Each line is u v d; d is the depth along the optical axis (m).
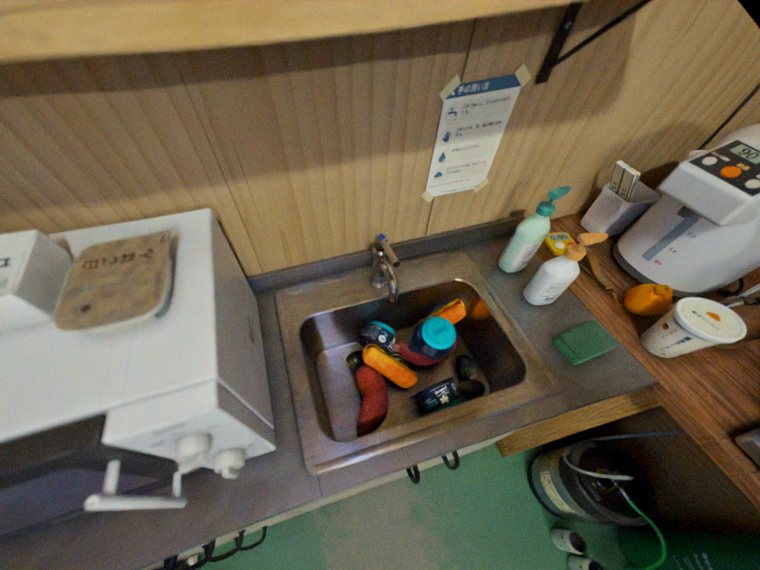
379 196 0.626
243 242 0.616
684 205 0.555
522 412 0.557
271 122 0.456
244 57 0.389
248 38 0.228
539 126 0.607
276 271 0.695
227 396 0.338
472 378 0.762
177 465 0.411
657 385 0.595
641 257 0.698
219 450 0.415
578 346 0.598
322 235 0.664
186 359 0.328
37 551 0.454
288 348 0.632
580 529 1.186
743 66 0.647
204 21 0.215
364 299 0.705
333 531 1.180
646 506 0.968
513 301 0.701
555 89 0.555
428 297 0.767
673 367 0.607
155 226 0.455
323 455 0.516
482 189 0.697
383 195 0.627
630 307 0.663
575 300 0.701
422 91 0.486
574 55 0.519
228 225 0.574
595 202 0.794
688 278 0.651
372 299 0.707
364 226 0.680
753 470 0.507
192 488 0.492
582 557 1.082
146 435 0.300
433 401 0.645
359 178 0.577
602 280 0.717
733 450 0.524
